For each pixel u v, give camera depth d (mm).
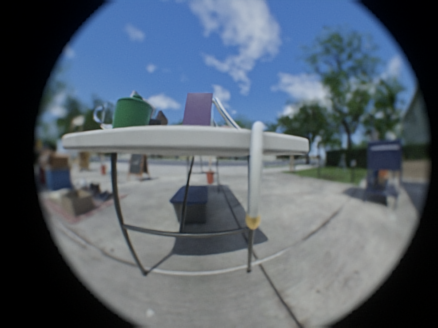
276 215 920
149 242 410
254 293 184
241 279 271
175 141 137
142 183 1675
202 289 198
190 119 214
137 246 329
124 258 194
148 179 2067
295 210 956
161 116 453
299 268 269
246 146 166
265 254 437
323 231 496
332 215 651
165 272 241
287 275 249
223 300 152
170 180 2279
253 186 111
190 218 758
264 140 175
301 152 206
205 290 195
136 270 170
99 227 263
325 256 272
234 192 1743
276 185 2101
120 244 266
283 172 3890
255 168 114
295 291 144
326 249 319
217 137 153
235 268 348
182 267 307
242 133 165
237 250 494
